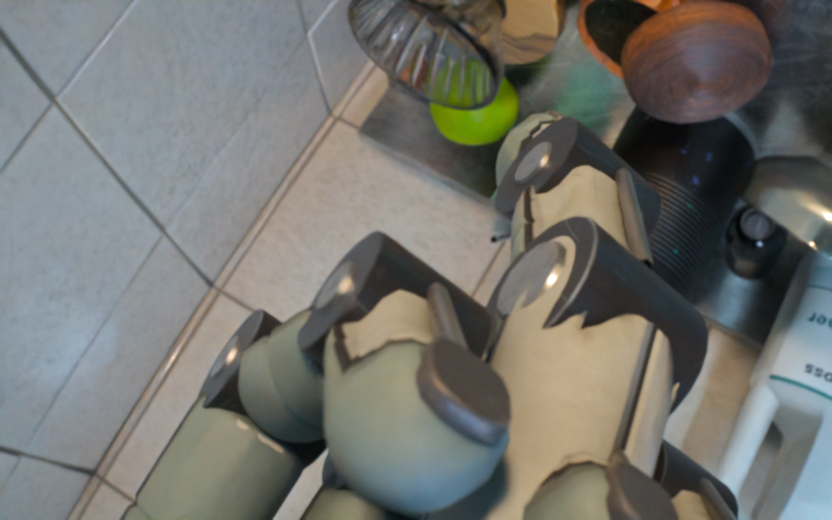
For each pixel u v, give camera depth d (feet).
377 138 2.563
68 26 1.345
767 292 2.424
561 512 0.214
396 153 2.551
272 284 2.469
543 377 0.250
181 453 0.304
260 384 0.289
